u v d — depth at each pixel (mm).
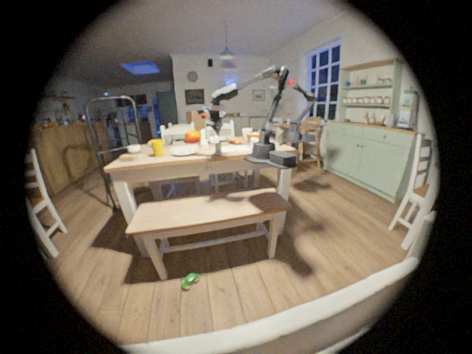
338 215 1459
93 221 1459
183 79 4246
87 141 3050
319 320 76
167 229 764
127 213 922
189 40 3140
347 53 2072
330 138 2442
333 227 1306
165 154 999
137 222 793
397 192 1471
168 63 4555
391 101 1478
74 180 2545
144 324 643
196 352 65
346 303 82
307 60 3194
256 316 705
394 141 1438
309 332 76
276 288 849
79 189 2220
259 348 69
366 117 1973
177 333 621
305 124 2807
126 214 923
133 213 931
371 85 1692
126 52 3208
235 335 74
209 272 978
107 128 5837
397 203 1522
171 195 2004
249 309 743
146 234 769
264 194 1048
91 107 5354
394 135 1427
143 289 838
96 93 5655
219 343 70
